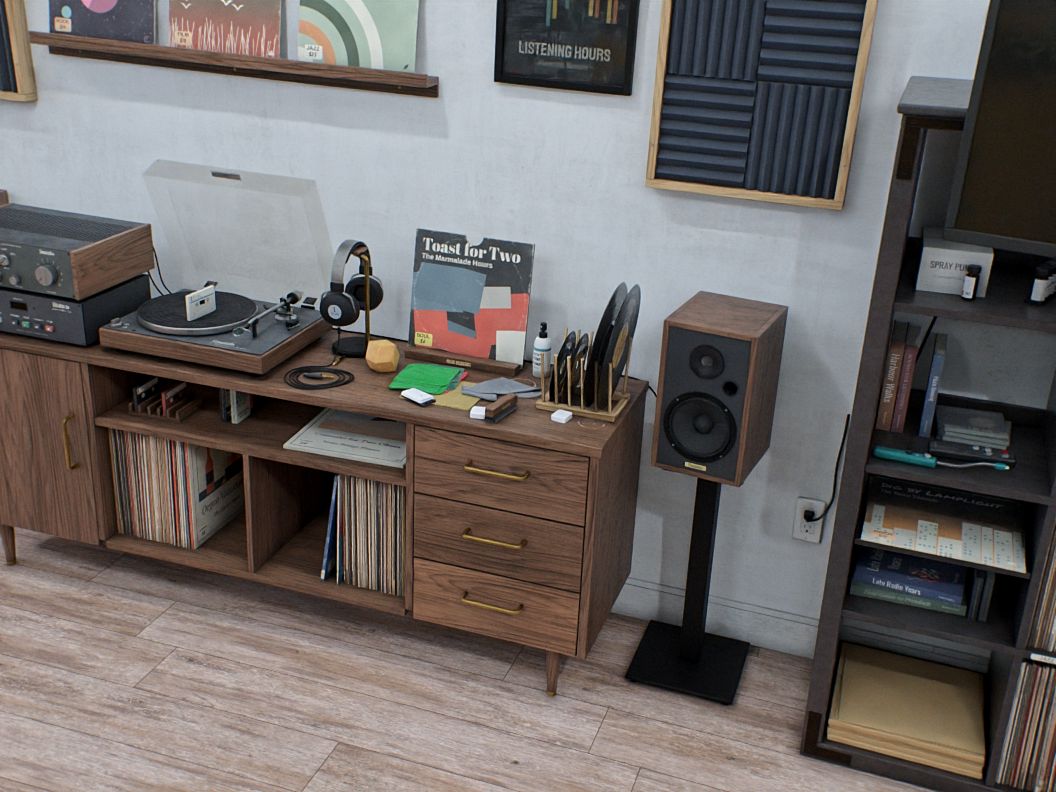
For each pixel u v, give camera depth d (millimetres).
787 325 2884
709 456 2744
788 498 3045
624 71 2773
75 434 3119
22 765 2702
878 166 2686
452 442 2749
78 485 3180
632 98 2812
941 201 2669
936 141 2628
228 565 3127
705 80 2705
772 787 2720
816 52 2615
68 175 3424
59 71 3309
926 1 2539
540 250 3026
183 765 2712
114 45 3133
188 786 2652
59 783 2653
